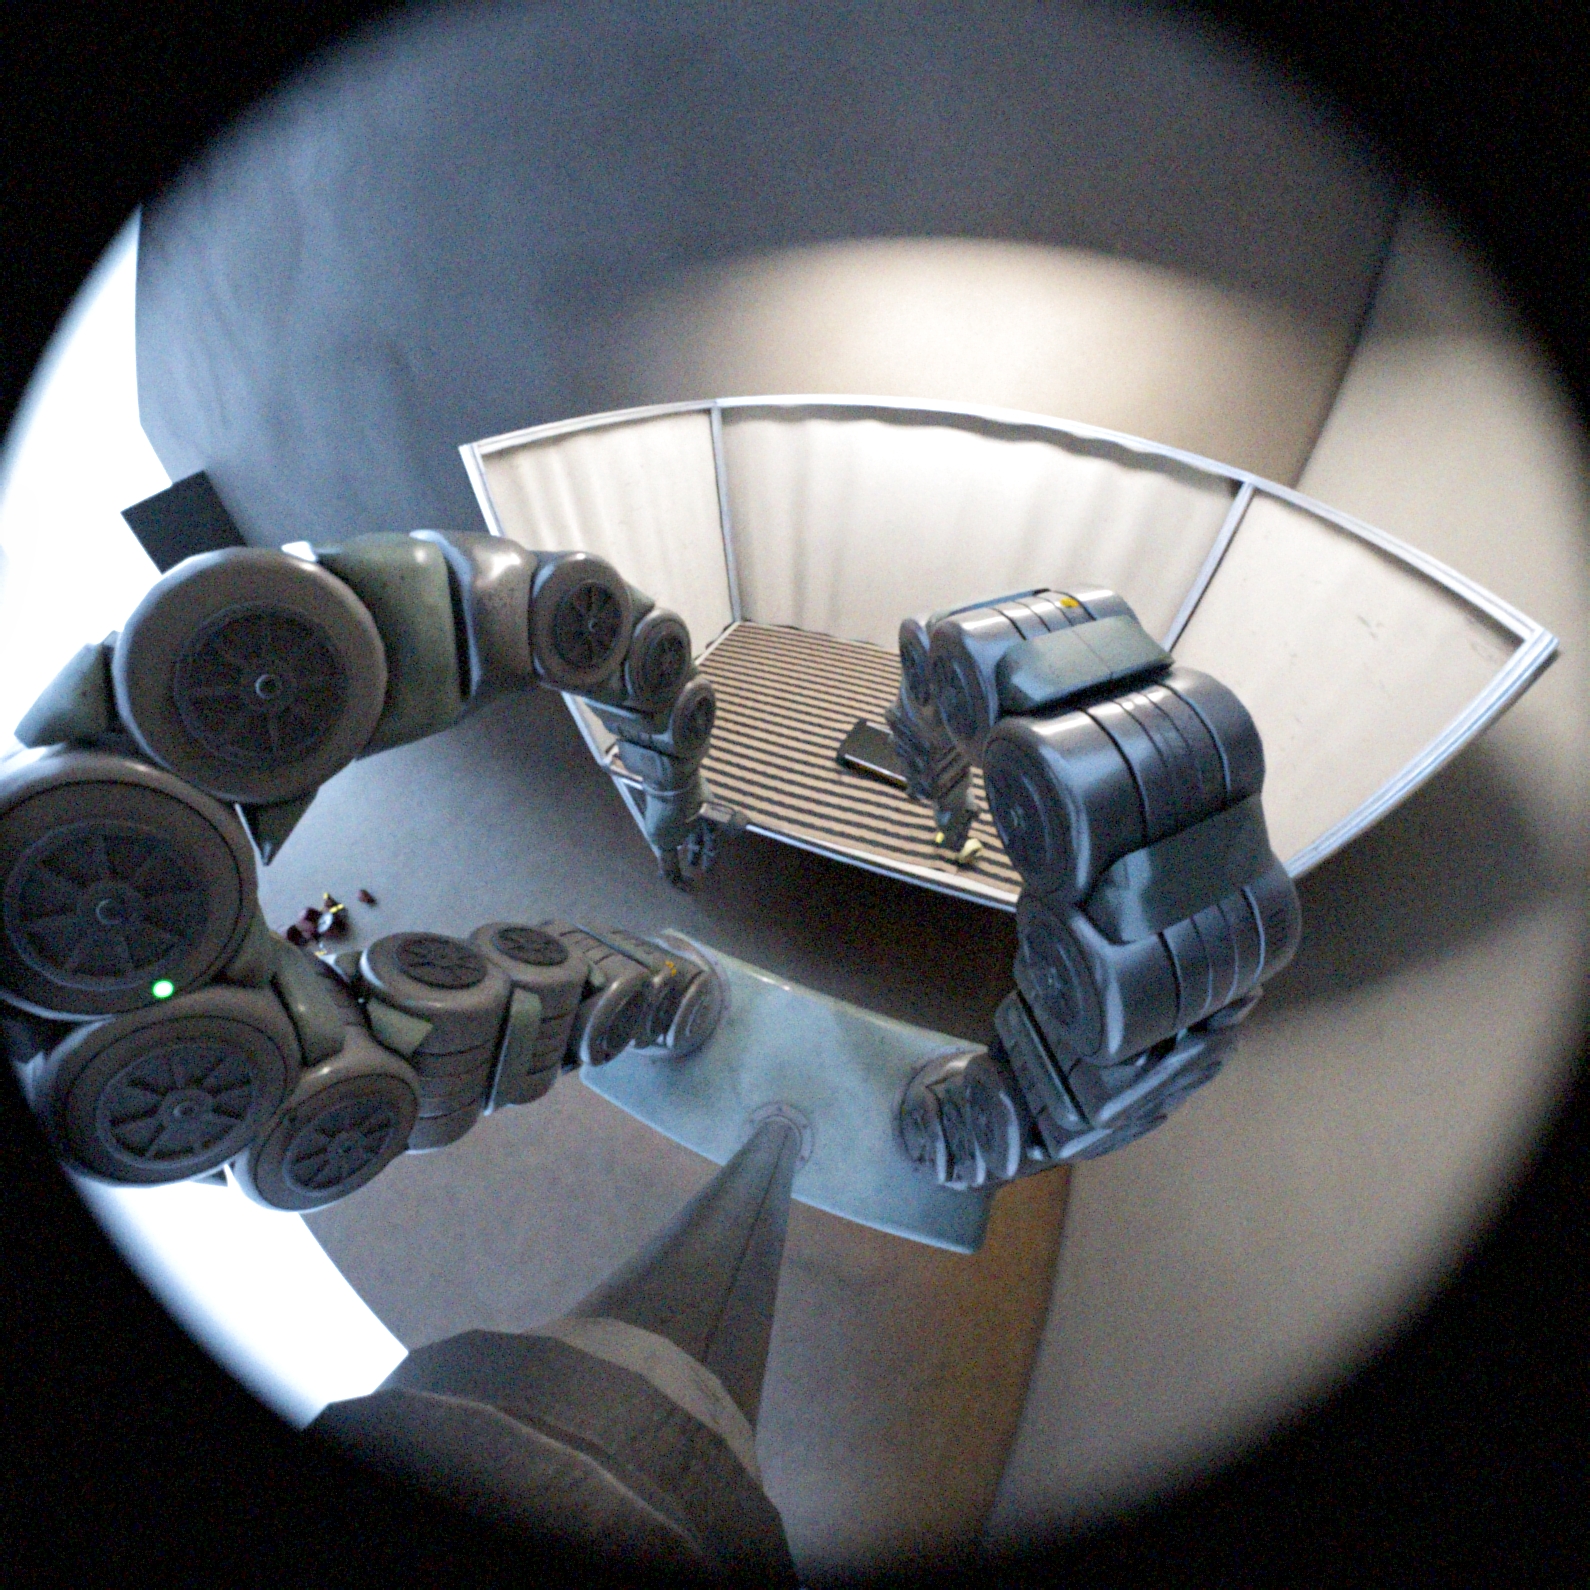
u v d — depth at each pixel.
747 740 1.026
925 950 1.337
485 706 0.164
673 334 0.907
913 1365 0.487
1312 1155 0.280
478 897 1.441
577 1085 1.006
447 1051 0.153
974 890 0.735
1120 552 0.846
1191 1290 0.306
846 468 0.980
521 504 0.593
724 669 1.244
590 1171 0.834
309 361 1.164
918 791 0.545
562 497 0.666
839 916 1.439
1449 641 0.215
